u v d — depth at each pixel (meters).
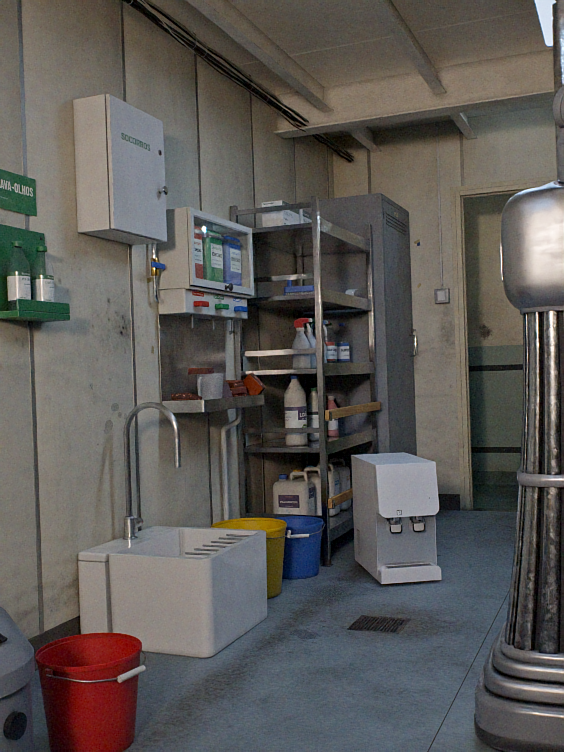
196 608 2.702
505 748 1.914
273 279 3.985
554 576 1.940
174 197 3.576
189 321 3.646
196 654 2.707
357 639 2.839
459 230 5.254
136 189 3.008
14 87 2.647
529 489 1.983
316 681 2.470
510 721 1.910
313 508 4.127
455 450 5.299
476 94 4.262
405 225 5.260
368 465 3.650
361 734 2.102
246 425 4.184
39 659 2.092
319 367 3.905
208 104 3.897
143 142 3.061
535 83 4.153
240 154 4.209
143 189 3.052
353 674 2.516
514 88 4.192
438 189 5.286
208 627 2.701
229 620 2.822
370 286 4.704
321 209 4.878
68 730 1.996
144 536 3.109
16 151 2.647
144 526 3.281
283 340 4.669
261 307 4.398
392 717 2.198
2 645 1.677
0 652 1.663
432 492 3.539
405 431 5.111
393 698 2.323
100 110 2.880
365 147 5.480
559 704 1.888
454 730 2.107
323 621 3.055
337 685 2.433
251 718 2.222
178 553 3.234
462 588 3.442
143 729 2.176
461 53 4.148
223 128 4.037
